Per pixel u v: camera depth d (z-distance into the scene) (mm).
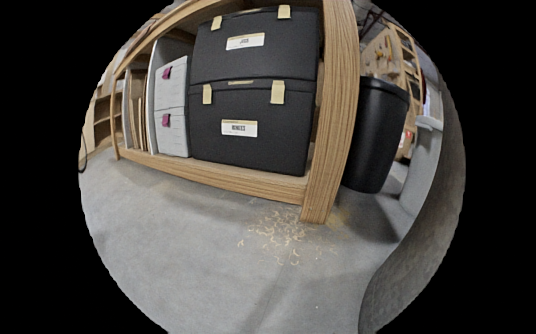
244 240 353
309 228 409
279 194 460
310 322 147
